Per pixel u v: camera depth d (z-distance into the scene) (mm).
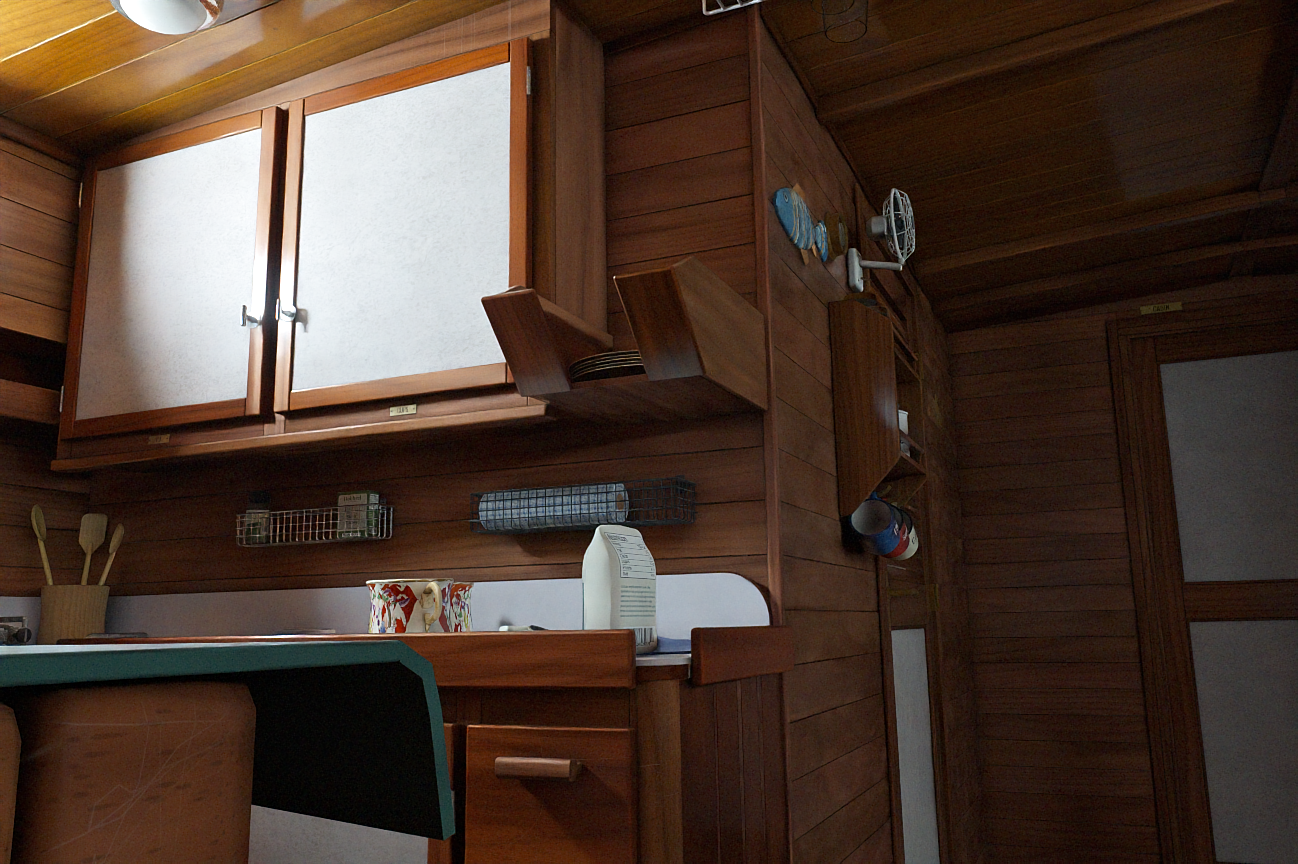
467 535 1901
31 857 100
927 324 3482
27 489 2184
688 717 1266
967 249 3171
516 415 1638
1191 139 2557
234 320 1915
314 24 1822
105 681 111
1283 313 3516
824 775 1796
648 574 1353
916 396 2377
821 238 2107
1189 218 2953
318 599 1995
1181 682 3488
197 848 117
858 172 2556
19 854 100
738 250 1777
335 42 1879
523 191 1695
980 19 1977
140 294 2029
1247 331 3584
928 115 2327
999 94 2262
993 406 3858
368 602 1947
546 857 1213
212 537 2151
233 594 2083
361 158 1856
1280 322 3538
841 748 1918
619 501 1681
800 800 1653
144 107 2034
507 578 1852
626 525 1738
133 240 2063
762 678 1541
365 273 1807
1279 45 2160
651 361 1443
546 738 1238
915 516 2968
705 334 1457
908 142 2447
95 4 1721
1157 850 3412
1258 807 3351
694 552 1717
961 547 3755
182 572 2168
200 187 2011
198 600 2118
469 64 1785
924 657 2899
